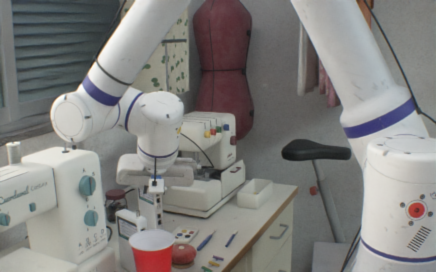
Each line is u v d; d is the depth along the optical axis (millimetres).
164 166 1063
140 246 942
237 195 1378
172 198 1322
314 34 850
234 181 1447
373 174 688
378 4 1711
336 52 829
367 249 717
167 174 1127
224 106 1737
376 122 814
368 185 707
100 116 887
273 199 1442
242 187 1515
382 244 683
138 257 880
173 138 1008
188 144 1321
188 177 1138
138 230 942
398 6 1677
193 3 1990
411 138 740
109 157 1547
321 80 1420
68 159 873
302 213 2064
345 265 798
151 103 976
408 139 733
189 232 1198
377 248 693
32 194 794
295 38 1899
